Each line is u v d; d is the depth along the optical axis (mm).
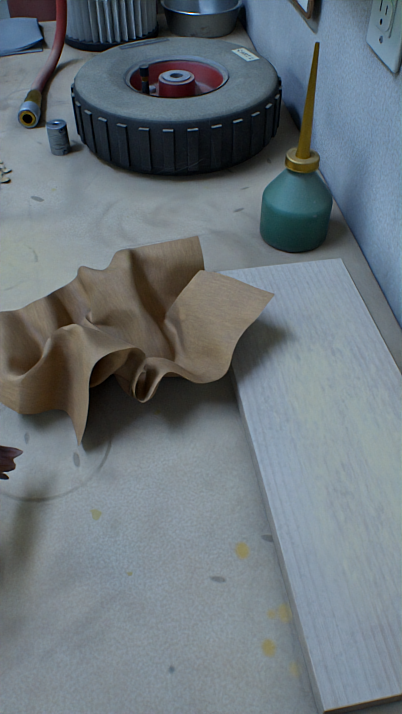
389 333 507
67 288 505
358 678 307
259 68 700
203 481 411
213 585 361
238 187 664
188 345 479
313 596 337
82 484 409
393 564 350
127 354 400
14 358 432
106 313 480
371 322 489
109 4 897
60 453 427
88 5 903
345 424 420
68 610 351
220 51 738
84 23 916
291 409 429
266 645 337
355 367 456
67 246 592
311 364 458
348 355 464
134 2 913
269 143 732
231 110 630
